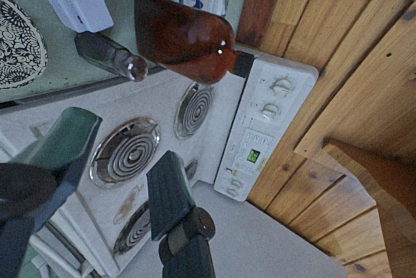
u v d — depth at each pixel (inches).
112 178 17.52
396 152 23.16
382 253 32.11
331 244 36.84
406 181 21.09
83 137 2.68
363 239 32.54
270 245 35.77
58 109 10.39
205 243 2.92
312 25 21.73
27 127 9.75
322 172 29.92
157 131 19.14
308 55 23.14
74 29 9.19
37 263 31.05
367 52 20.67
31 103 9.75
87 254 22.79
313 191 32.69
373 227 30.48
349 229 32.93
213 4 12.69
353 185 28.50
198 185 43.27
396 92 20.55
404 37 18.64
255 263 33.23
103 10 8.62
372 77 20.78
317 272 34.07
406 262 18.44
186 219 3.18
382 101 21.37
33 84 9.58
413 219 17.74
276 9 22.74
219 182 39.05
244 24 24.47
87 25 8.38
